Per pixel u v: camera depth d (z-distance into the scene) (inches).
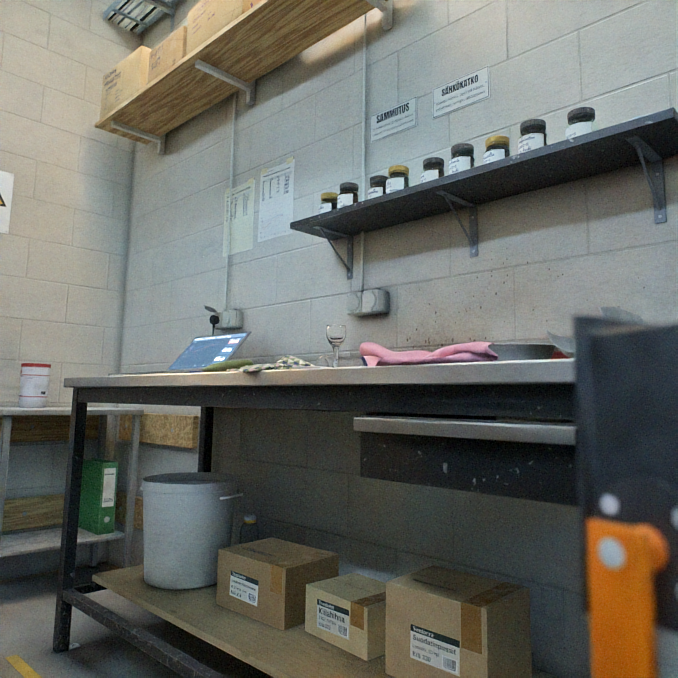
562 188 59.42
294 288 86.99
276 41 87.54
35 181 115.25
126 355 122.44
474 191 62.08
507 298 62.36
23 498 108.00
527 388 34.88
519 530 58.58
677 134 48.26
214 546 77.29
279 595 63.31
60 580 77.35
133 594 73.00
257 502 87.45
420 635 50.97
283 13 81.16
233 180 101.63
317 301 83.15
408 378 39.75
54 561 111.75
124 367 122.47
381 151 77.68
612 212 55.66
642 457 12.49
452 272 67.64
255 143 98.23
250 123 99.93
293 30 84.86
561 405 33.33
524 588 52.68
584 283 56.77
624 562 11.27
